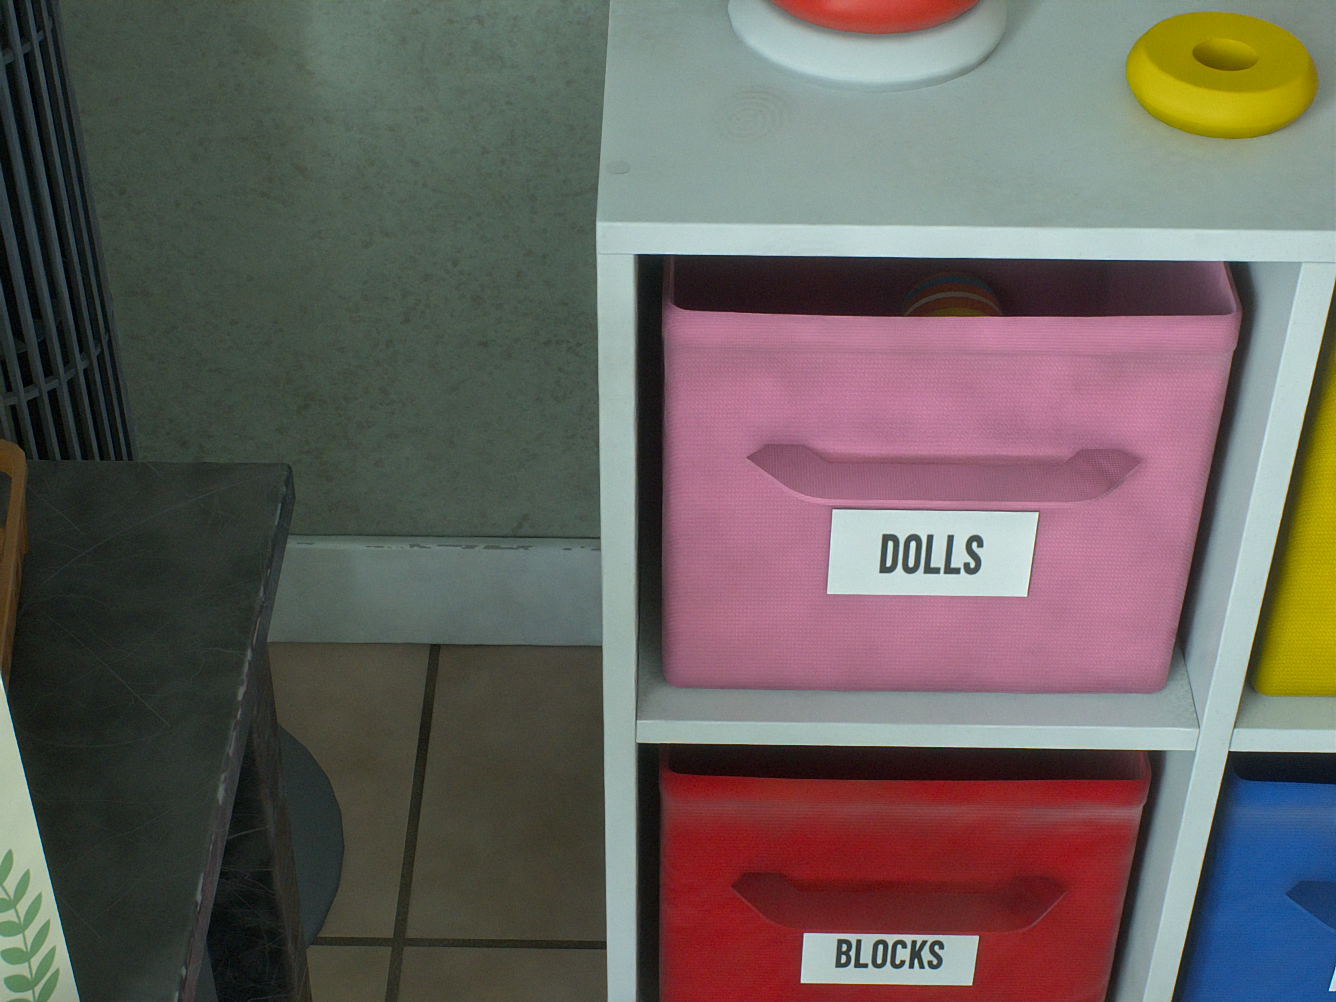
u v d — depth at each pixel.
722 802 1.170
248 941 1.037
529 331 1.420
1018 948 1.238
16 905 0.668
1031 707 1.117
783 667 1.111
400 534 1.526
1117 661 1.106
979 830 1.180
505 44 1.296
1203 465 1.031
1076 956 1.242
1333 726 1.108
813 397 1.008
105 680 0.837
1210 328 0.981
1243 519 1.028
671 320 0.986
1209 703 1.094
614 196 0.943
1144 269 1.181
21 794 0.650
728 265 1.305
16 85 1.037
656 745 1.480
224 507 0.909
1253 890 1.207
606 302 0.954
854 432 1.019
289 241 1.382
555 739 1.509
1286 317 0.960
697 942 1.240
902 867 1.198
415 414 1.462
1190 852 1.160
